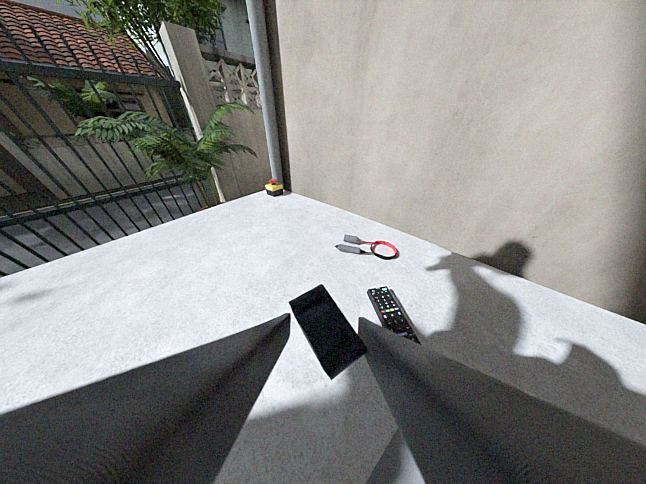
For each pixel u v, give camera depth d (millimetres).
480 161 456
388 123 575
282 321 74
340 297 345
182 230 573
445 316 301
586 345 243
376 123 602
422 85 459
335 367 60
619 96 269
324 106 705
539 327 273
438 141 503
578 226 378
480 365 231
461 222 569
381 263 428
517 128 376
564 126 327
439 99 450
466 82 397
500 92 367
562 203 380
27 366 222
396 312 293
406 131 550
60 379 212
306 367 240
